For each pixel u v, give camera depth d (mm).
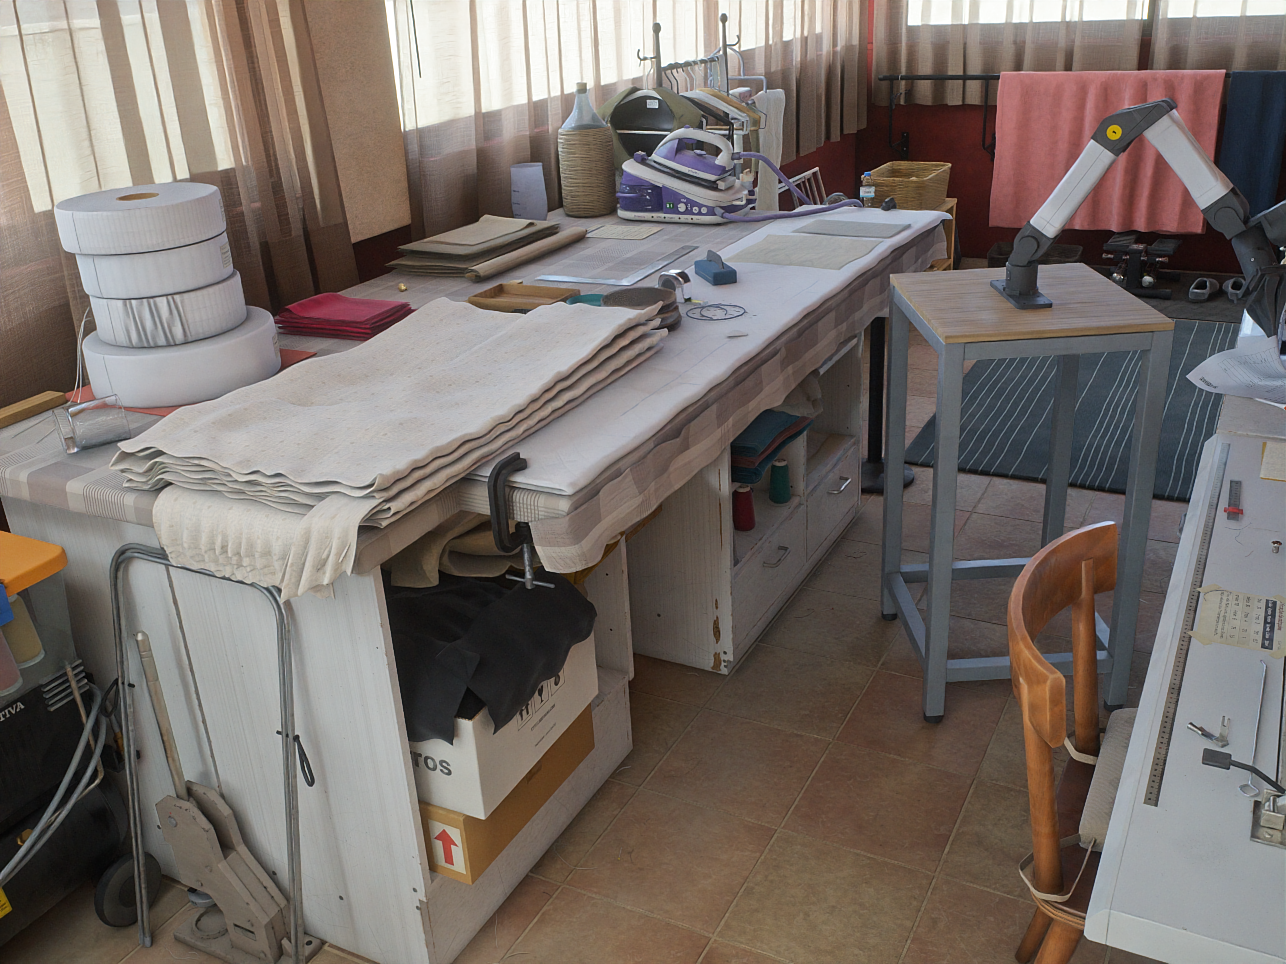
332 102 2839
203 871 2029
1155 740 1262
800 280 2611
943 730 2566
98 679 2127
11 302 2171
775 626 2997
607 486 1744
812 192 5907
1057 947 1542
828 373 3396
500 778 1886
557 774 2122
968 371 4640
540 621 1967
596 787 2438
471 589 2035
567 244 3125
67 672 1961
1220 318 5096
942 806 2342
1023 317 2317
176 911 2193
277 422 1818
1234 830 1130
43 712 1962
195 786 2034
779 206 5551
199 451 1695
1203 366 2220
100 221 2018
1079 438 3980
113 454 1926
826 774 2452
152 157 2372
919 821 2306
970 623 2959
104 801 2109
